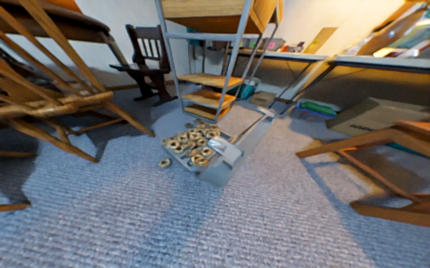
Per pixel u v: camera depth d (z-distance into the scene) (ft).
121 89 4.856
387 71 3.043
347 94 3.854
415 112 2.191
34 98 1.001
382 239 1.283
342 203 1.587
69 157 1.833
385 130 1.273
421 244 1.275
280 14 2.137
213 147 0.618
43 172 1.592
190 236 1.167
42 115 0.923
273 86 5.146
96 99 1.264
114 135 2.374
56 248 1.023
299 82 4.431
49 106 0.965
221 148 0.626
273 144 2.581
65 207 1.280
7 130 2.228
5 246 1.008
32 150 1.885
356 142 1.496
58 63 0.910
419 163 2.460
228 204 1.451
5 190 1.369
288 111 4.425
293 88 4.714
